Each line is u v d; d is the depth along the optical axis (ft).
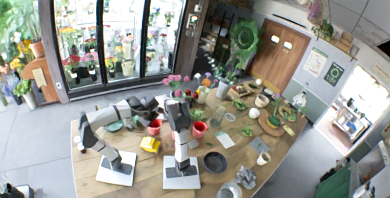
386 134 3.999
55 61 4.839
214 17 16.528
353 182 2.629
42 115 5.094
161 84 10.254
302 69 10.448
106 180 2.024
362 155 5.893
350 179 2.815
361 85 12.030
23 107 4.763
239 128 4.050
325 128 10.589
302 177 5.863
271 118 4.227
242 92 5.666
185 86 10.744
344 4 3.286
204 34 19.127
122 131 3.065
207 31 17.734
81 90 6.607
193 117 3.918
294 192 5.092
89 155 2.313
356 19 3.533
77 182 1.781
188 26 8.328
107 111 1.565
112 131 2.885
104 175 2.084
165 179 2.396
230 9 15.380
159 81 9.984
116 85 8.092
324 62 8.558
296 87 11.281
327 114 13.429
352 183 2.599
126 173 2.245
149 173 2.450
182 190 2.324
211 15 17.621
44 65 4.617
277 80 13.089
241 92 5.492
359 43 5.503
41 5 2.924
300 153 7.390
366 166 2.903
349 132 9.988
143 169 2.483
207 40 18.095
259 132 4.087
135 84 8.927
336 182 3.715
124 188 2.059
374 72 4.853
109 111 1.578
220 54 16.345
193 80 11.763
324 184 4.628
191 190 2.358
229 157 3.168
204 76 12.851
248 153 3.356
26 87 4.231
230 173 2.812
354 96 13.332
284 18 10.400
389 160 1.398
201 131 3.599
